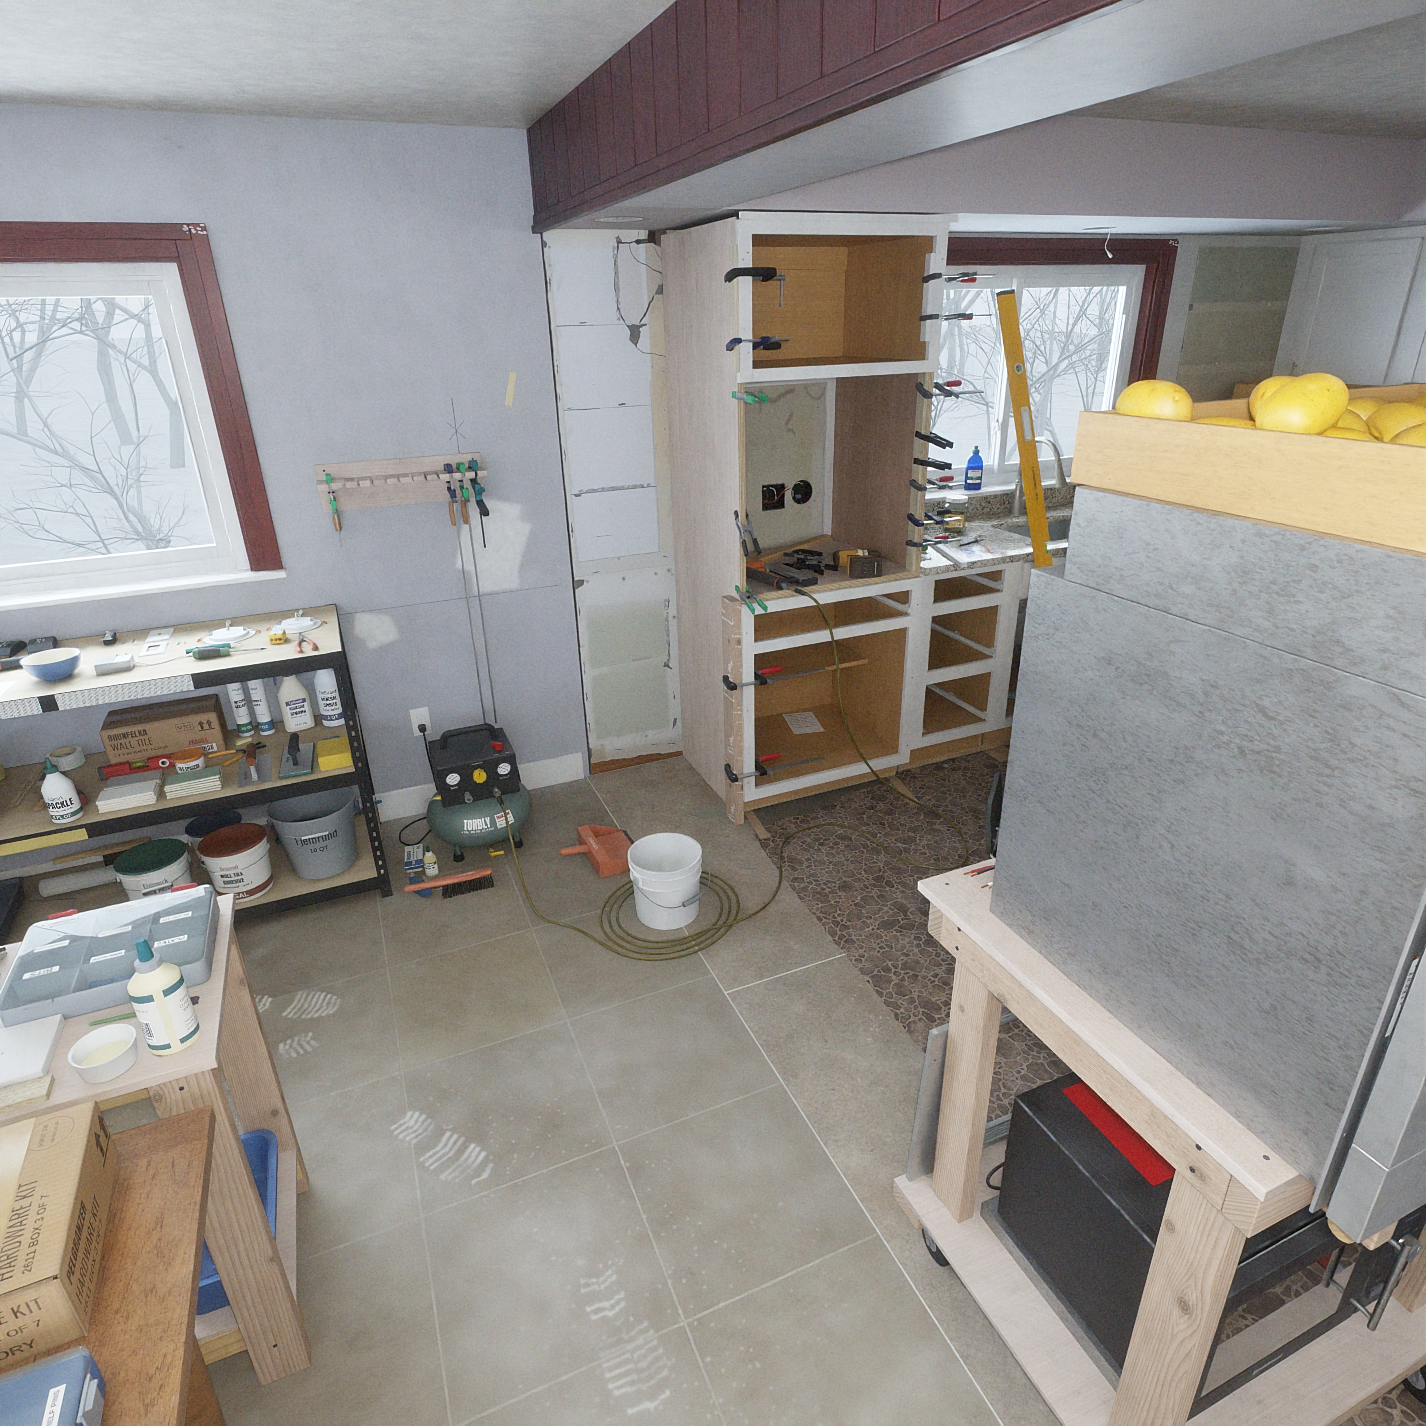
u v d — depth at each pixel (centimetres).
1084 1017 124.0
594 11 181.6
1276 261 437.9
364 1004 262.0
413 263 292.5
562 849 322.8
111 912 163.1
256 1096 191.5
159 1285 109.5
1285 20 99.4
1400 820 83.4
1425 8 96.6
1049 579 119.4
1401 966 82.5
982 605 358.6
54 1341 102.8
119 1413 96.6
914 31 115.2
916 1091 227.8
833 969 270.8
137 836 323.9
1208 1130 106.6
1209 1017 108.2
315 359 291.4
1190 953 109.1
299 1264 189.8
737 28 155.9
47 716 298.3
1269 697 93.3
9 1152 115.0
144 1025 136.1
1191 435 97.9
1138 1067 115.7
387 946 286.2
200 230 265.9
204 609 305.4
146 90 232.0
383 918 299.7
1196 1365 124.4
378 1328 177.3
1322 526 86.7
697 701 373.3
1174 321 426.4
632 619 370.6
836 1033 246.8
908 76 115.7
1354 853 88.0
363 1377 169.1
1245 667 95.2
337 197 277.8
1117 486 108.4
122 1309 106.9
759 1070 235.4
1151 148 309.1
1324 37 106.3
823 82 134.4
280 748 307.2
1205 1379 135.3
